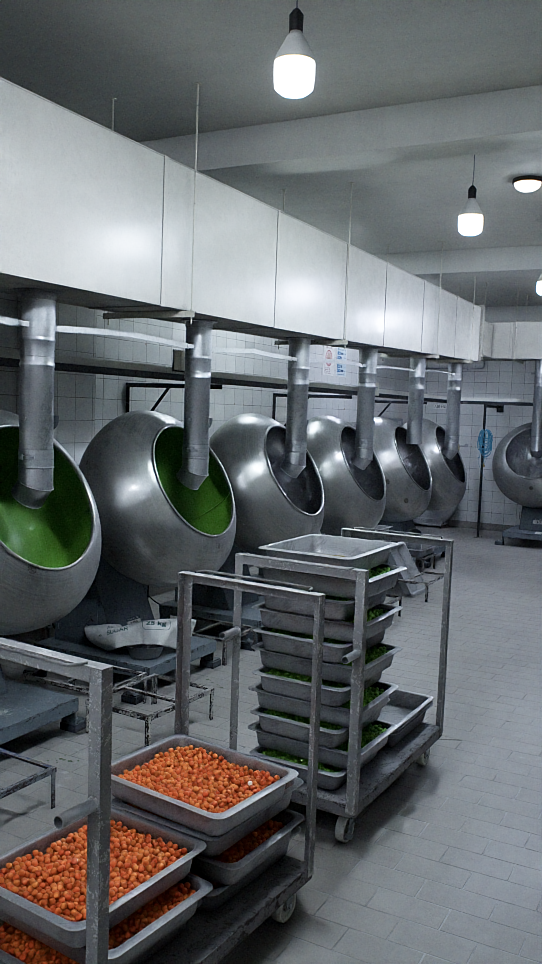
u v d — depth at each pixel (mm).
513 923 3061
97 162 4056
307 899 3171
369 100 4827
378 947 2897
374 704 3673
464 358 9818
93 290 4098
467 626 7418
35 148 3696
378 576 3631
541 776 4343
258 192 6973
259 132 5308
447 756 4560
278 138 5248
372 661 3659
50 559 4839
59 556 4838
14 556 3926
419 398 9102
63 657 2107
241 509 6306
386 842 3618
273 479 6374
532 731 4968
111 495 5039
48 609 4124
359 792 3639
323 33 3988
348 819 3608
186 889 2558
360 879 3321
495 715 5216
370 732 3909
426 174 6272
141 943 2339
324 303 6395
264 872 2979
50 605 4123
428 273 9235
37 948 2400
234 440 6430
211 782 2901
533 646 6836
